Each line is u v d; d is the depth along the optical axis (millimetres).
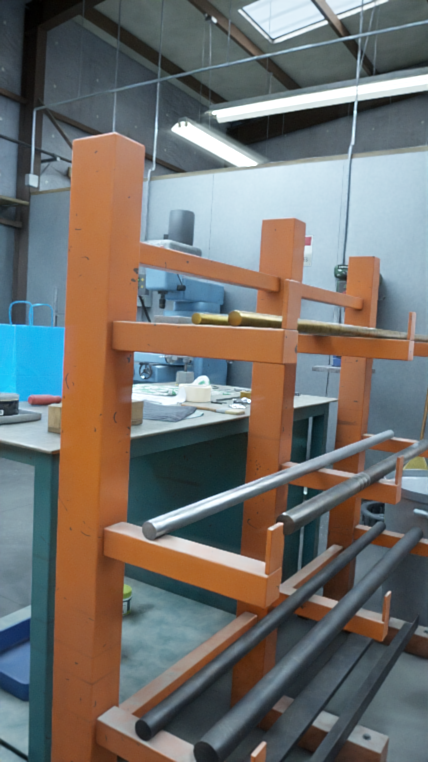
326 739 1515
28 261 6607
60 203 6304
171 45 7822
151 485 2165
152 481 2161
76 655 1050
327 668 1830
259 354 845
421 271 4323
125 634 1814
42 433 1223
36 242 6526
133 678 1583
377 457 4552
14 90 6521
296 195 4835
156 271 4528
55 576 1142
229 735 962
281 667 1164
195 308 4849
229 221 5186
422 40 8002
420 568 2214
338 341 1518
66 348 1033
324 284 4734
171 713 1038
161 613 1966
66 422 1040
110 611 1058
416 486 2588
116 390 1018
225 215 5206
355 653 1928
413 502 2217
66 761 1077
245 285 1438
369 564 2985
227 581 888
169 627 1875
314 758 1441
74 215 1011
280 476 1362
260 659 1659
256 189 5031
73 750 1065
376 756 1483
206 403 1917
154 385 2396
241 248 5131
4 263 6635
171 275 4519
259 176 5011
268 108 6052
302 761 1545
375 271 2177
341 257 4649
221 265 1324
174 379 4577
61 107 7110
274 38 7906
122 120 8040
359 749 1508
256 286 1472
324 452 2320
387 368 4486
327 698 1673
